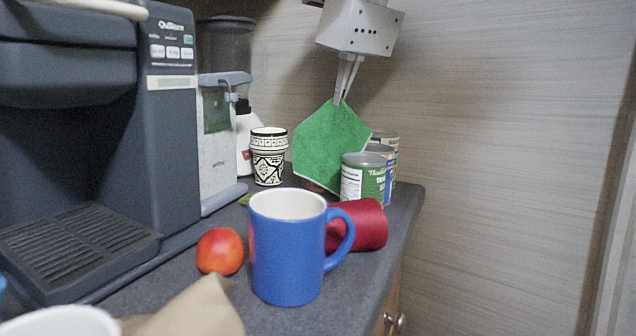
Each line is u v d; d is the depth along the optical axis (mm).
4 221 371
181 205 401
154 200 367
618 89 475
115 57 307
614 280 491
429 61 609
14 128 370
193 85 396
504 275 590
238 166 658
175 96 375
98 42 291
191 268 357
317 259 295
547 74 514
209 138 499
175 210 393
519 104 540
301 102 789
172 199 387
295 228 276
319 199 328
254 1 826
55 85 266
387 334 481
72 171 430
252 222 298
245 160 666
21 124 375
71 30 270
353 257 380
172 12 359
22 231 383
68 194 428
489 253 598
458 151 603
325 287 325
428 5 597
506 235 578
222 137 528
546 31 508
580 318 540
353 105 712
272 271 289
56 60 264
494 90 557
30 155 386
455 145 604
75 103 297
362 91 695
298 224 276
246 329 271
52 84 264
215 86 468
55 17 259
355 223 367
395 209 517
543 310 566
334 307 297
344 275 345
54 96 273
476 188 594
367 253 388
